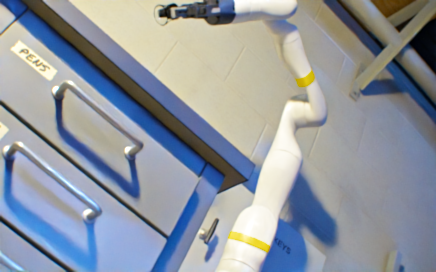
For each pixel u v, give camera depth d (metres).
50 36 0.777
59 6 0.765
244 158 0.872
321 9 2.290
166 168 0.794
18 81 0.702
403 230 2.104
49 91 0.724
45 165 0.644
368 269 1.904
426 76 2.248
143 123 0.822
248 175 0.865
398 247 2.050
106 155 0.743
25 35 0.730
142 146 0.740
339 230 1.881
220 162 0.859
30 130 0.700
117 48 0.800
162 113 0.828
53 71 0.738
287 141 1.391
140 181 0.761
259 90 1.882
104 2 1.620
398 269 1.929
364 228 1.965
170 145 0.837
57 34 0.785
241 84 1.840
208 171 0.860
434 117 2.565
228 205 1.510
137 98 0.826
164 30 1.723
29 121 0.693
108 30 1.593
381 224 2.032
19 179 0.659
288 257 1.573
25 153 0.636
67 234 0.671
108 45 0.793
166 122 0.840
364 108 2.222
